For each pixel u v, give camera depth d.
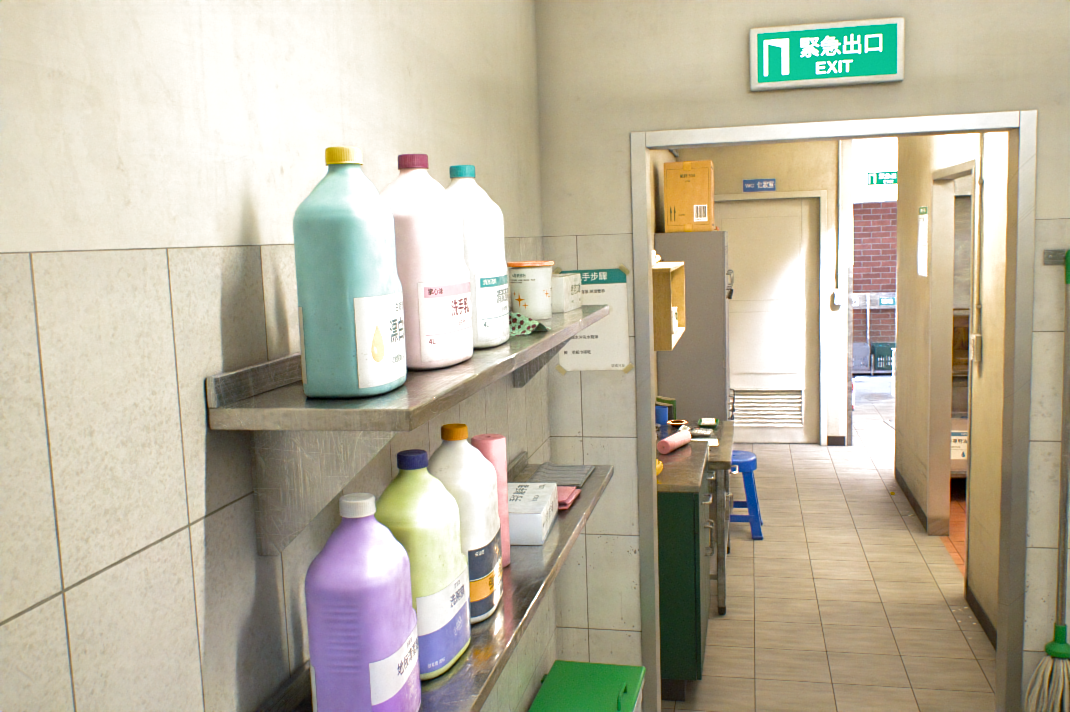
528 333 1.781
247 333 1.175
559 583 2.976
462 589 1.395
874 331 12.090
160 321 1.001
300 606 1.305
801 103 2.652
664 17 2.702
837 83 2.595
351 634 1.111
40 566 0.828
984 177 4.217
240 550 1.154
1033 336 2.598
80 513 0.878
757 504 5.704
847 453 7.740
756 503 5.657
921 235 5.769
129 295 0.951
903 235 6.478
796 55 2.606
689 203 6.086
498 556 1.586
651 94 2.736
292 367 1.259
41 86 0.834
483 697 1.298
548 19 2.772
